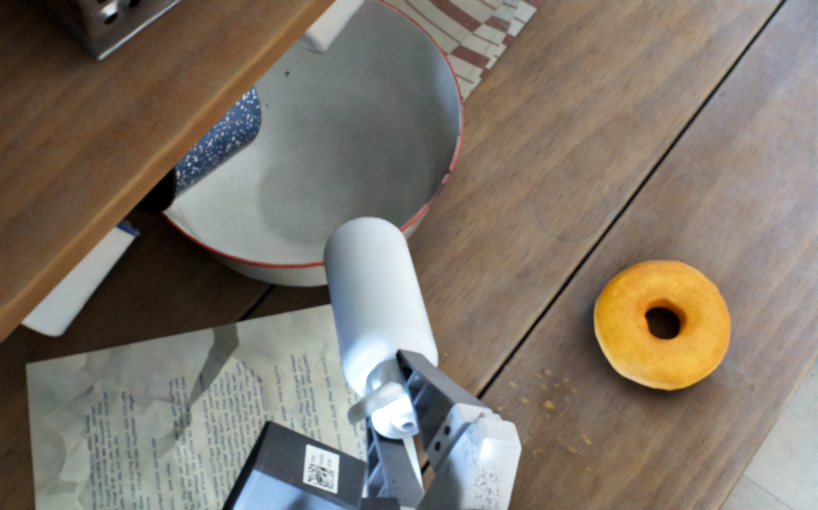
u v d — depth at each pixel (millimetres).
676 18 1036
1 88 601
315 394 881
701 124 986
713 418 871
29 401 882
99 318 912
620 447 862
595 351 896
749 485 1737
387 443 579
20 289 550
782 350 895
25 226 565
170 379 889
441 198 957
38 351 901
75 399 882
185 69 605
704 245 936
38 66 607
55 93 599
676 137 983
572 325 906
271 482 448
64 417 876
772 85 1003
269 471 448
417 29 882
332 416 873
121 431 871
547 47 1024
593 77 1009
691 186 960
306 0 624
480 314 911
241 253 915
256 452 454
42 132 589
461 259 933
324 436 866
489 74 1012
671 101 997
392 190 946
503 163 972
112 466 857
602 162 971
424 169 929
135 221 950
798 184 960
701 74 1009
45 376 891
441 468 505
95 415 877
